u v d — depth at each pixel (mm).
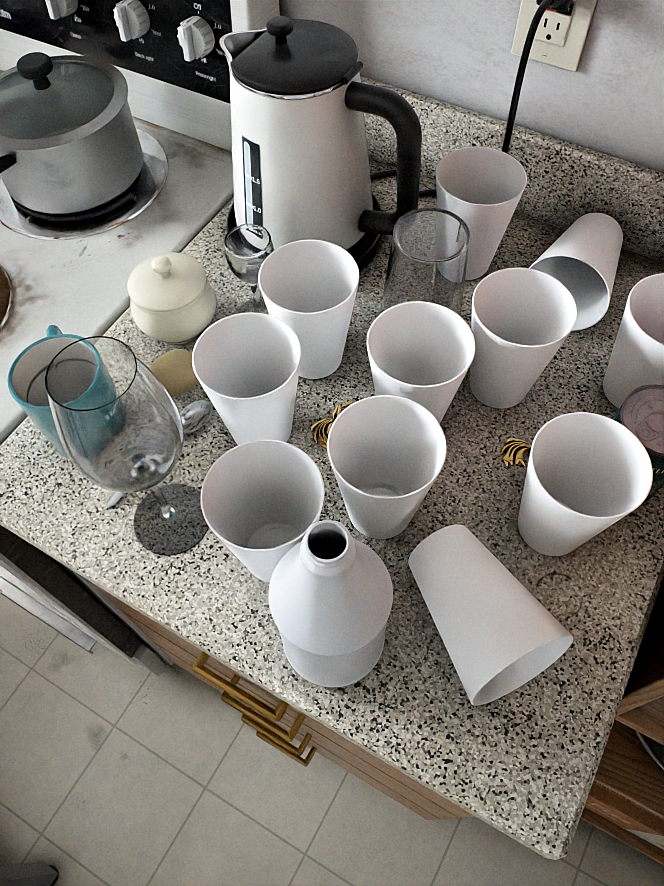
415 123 595
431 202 816
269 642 550
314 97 584
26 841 1259
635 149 691
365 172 690
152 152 879
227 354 599
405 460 582
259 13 729
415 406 526
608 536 593
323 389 677
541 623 474
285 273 635
